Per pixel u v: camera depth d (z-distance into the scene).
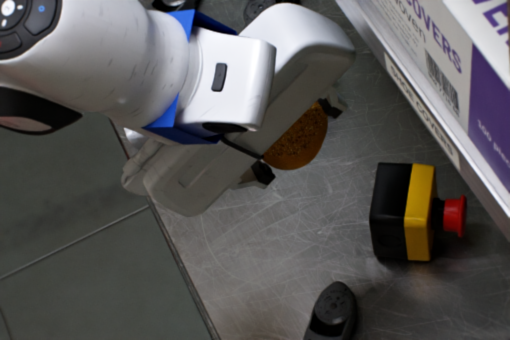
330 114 1.022
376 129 1.289
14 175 2.458
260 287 1.208
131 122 0.889
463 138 0.720
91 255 2.310
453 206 1.158
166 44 0.870
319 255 1.215
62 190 2.412
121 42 0.831
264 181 1.052
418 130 1.277
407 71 0.736
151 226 2.320
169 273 2.252
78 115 0.895
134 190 0.998
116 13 0.831
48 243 2.346
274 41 0.933
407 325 1.152
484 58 0.625
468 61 0.653
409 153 1.263
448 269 1.178
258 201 1.267
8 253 2.351
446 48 0.681
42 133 0.918
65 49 0.807
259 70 0.873
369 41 0.780
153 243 2.297
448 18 0.653
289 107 0.978
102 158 2.438
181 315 2.196
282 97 0.966
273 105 0.969
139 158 0.973
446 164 1.246
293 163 1.040
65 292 2.274
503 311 1.141
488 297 1.152
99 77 0.831
